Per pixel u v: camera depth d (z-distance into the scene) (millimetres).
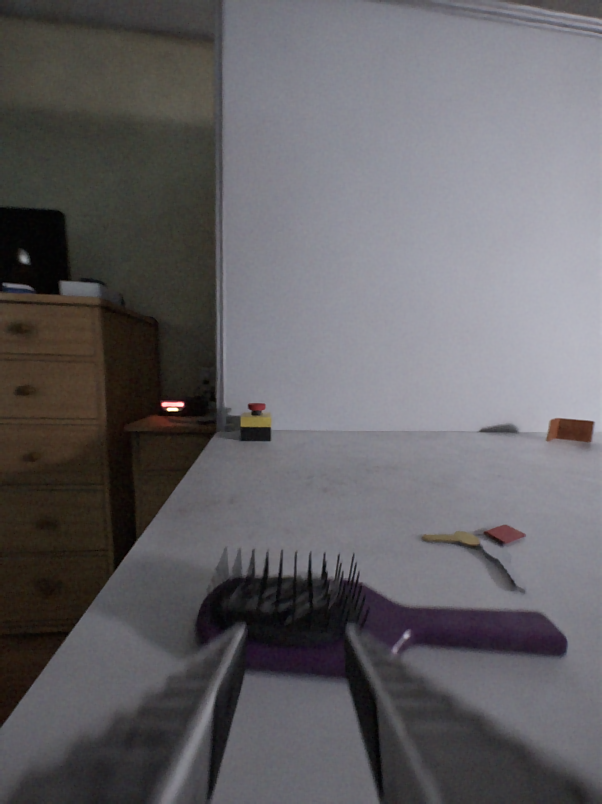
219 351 665
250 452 533
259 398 704
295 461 490
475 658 163
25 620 986
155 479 938
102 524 963
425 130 658
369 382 726
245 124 620
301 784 112
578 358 775
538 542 276
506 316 738
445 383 747
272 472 437
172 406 1063
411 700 71
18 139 1211
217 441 602
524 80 664
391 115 647
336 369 713
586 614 195
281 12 599
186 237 1317
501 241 710
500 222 704
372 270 689
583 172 707
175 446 928
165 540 262
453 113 659
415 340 723
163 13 1132
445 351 735
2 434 897
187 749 55
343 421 734
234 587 179
